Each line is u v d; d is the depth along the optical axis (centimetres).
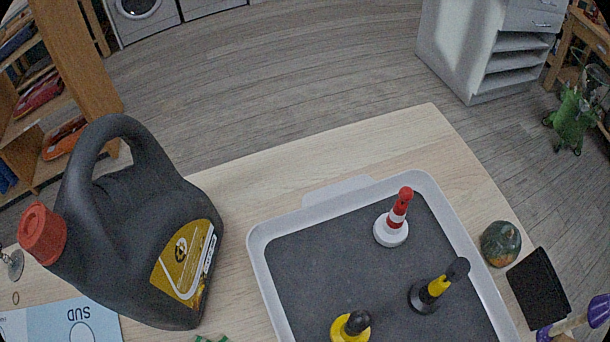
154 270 25.8
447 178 48.7
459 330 34.0
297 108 166.6
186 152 153.5
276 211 47.1
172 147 156.2
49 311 35.8
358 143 53.8
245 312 38.4
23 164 130.2
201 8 240.9
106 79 156.0
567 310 25.2
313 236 43.8
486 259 38.5
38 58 229.2
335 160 52.0
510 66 142.9
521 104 165.8
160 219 27.8
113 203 24.4
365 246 42.4
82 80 120.3
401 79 178.5
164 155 34.0
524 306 33.5
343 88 174.6
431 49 176.0
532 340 31.0
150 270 24.9
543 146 144.7
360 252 42.0
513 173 135.3
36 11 70.9
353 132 55.4
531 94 172.4
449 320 35.0
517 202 125.6
